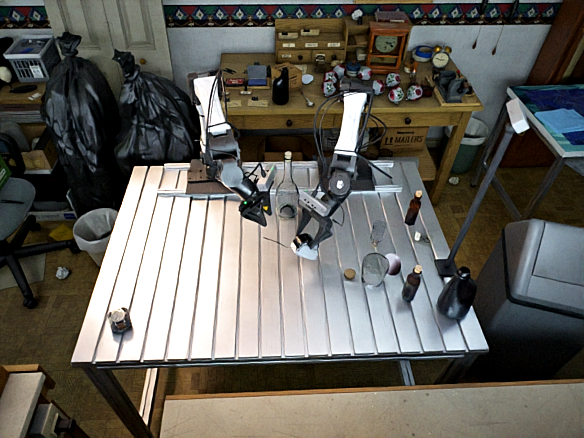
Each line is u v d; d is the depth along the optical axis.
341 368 2.001
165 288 1.266
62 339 2.089
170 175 1.624
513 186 2.910
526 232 1.526
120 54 1.961
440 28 2.569
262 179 1.108
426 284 1.286
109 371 1.245
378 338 1.160
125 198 1.533
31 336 2.098
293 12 2.464
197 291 1.274
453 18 2.530
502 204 2.786
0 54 2.428
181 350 1.130
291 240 1.402
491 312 1.710
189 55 2.620
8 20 2.425
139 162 2.194
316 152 2.842
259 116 2.216
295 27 2.505
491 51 2.689
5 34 2.480
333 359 1.179
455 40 2.627
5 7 2.375
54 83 2.086
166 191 1.531
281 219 1.469
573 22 2.392
